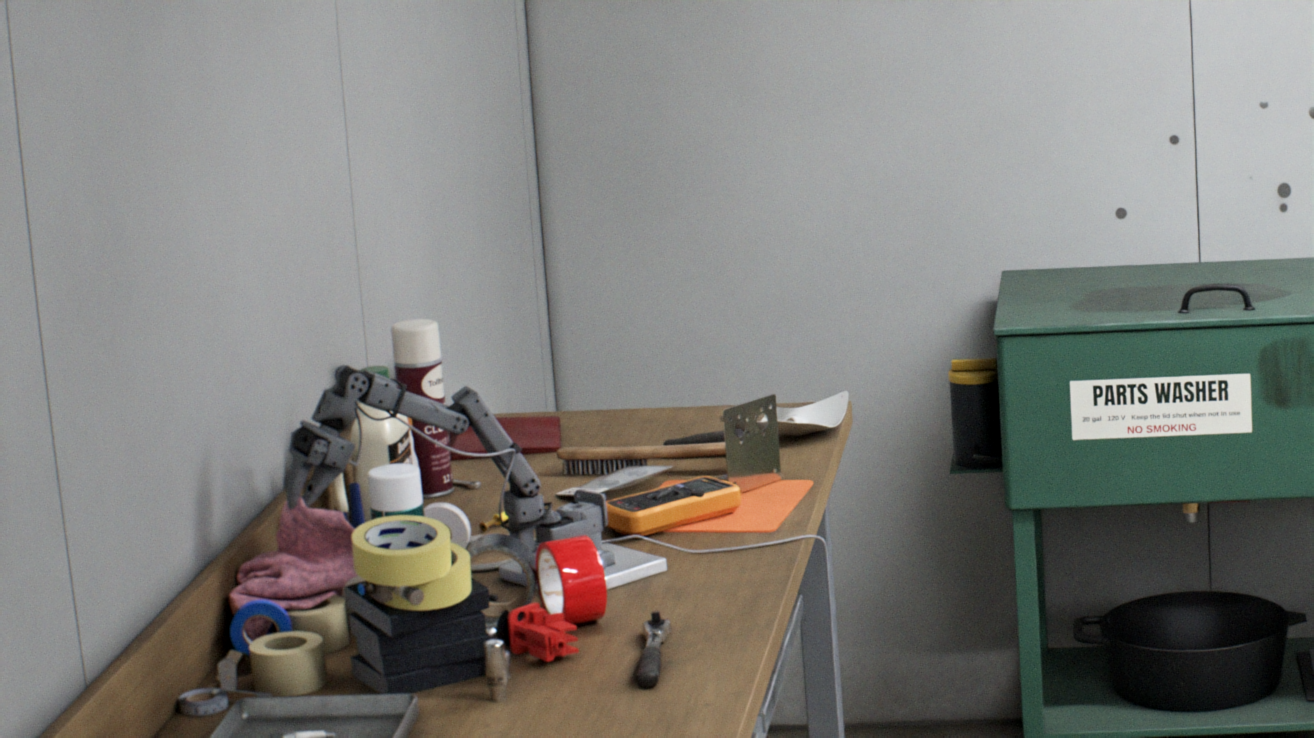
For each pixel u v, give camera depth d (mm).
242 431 3355
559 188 5237
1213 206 5214
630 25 5176
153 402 3033
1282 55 5158
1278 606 5108
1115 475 4757
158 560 3020
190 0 3218
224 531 3262
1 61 2623
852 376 5291
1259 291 4898
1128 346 4714
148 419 3013
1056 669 5190
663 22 5174
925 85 5184
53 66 2765
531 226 5162
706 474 3859
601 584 3193
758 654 3098
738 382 5299
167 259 3103
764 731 3158
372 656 3022
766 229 5242
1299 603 5354
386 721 2913
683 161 5222
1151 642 5199
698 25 5173
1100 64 5169
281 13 3593
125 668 2815
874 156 5212
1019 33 5162
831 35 5171
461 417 3269
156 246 3067
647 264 5260
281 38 3590
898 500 5334
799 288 5262
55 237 2754
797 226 5240
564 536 3363
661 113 5206
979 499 5330
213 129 3291
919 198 5224
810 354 5285
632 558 3422
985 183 5216
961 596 5367
